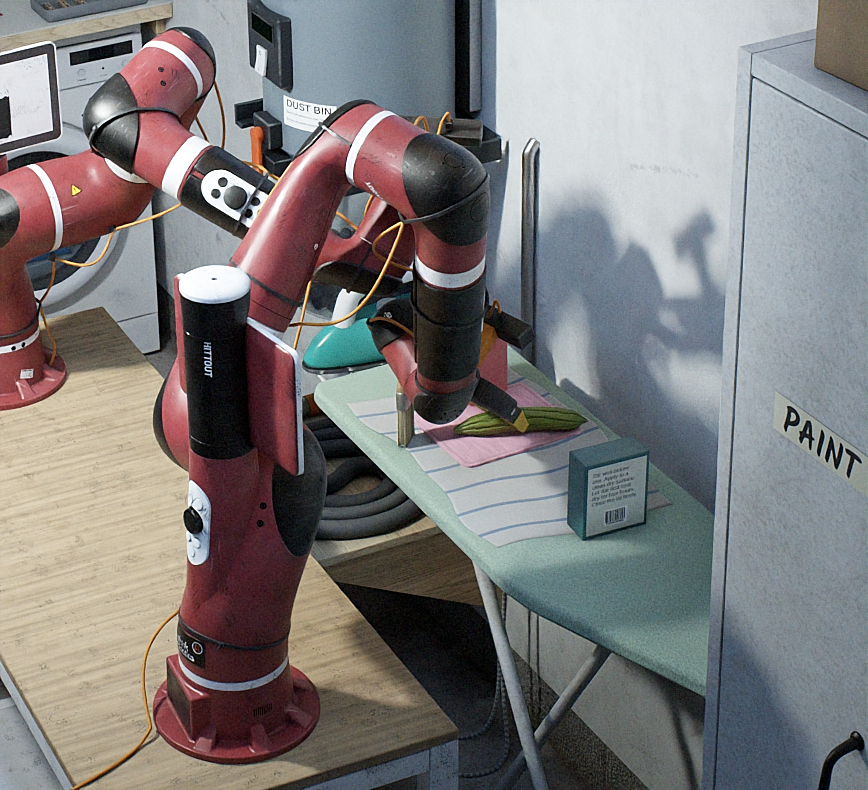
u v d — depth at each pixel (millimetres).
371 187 2916
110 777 2834
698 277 3400
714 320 3385
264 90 3875
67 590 3196
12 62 3520
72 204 3518
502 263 3956
